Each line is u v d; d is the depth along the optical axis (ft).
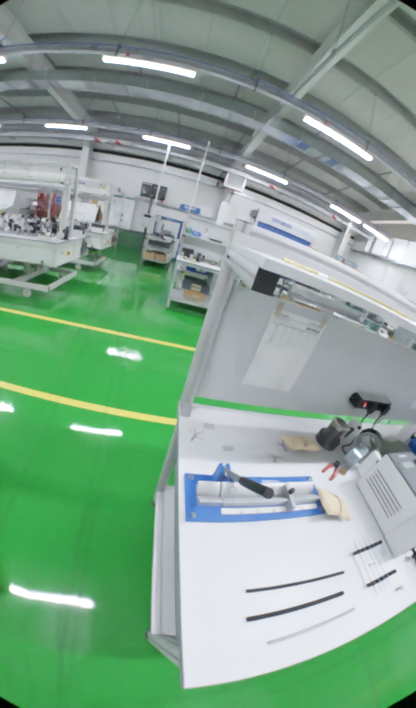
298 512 1.846
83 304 10.701
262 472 2.232
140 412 6.094
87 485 3.935
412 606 2.513
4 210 18.243
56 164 7.969
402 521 1.568
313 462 2.507
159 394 6.943
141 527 3.584
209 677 0.682
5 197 18.738
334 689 1.411
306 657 0.799
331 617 1.046
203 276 14.563
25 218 13.707
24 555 2.435
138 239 29.723
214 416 2.792
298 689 1.490
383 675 1.438
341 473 2.399
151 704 1.215
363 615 1.035
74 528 3.154
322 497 1.906
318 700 1.293
